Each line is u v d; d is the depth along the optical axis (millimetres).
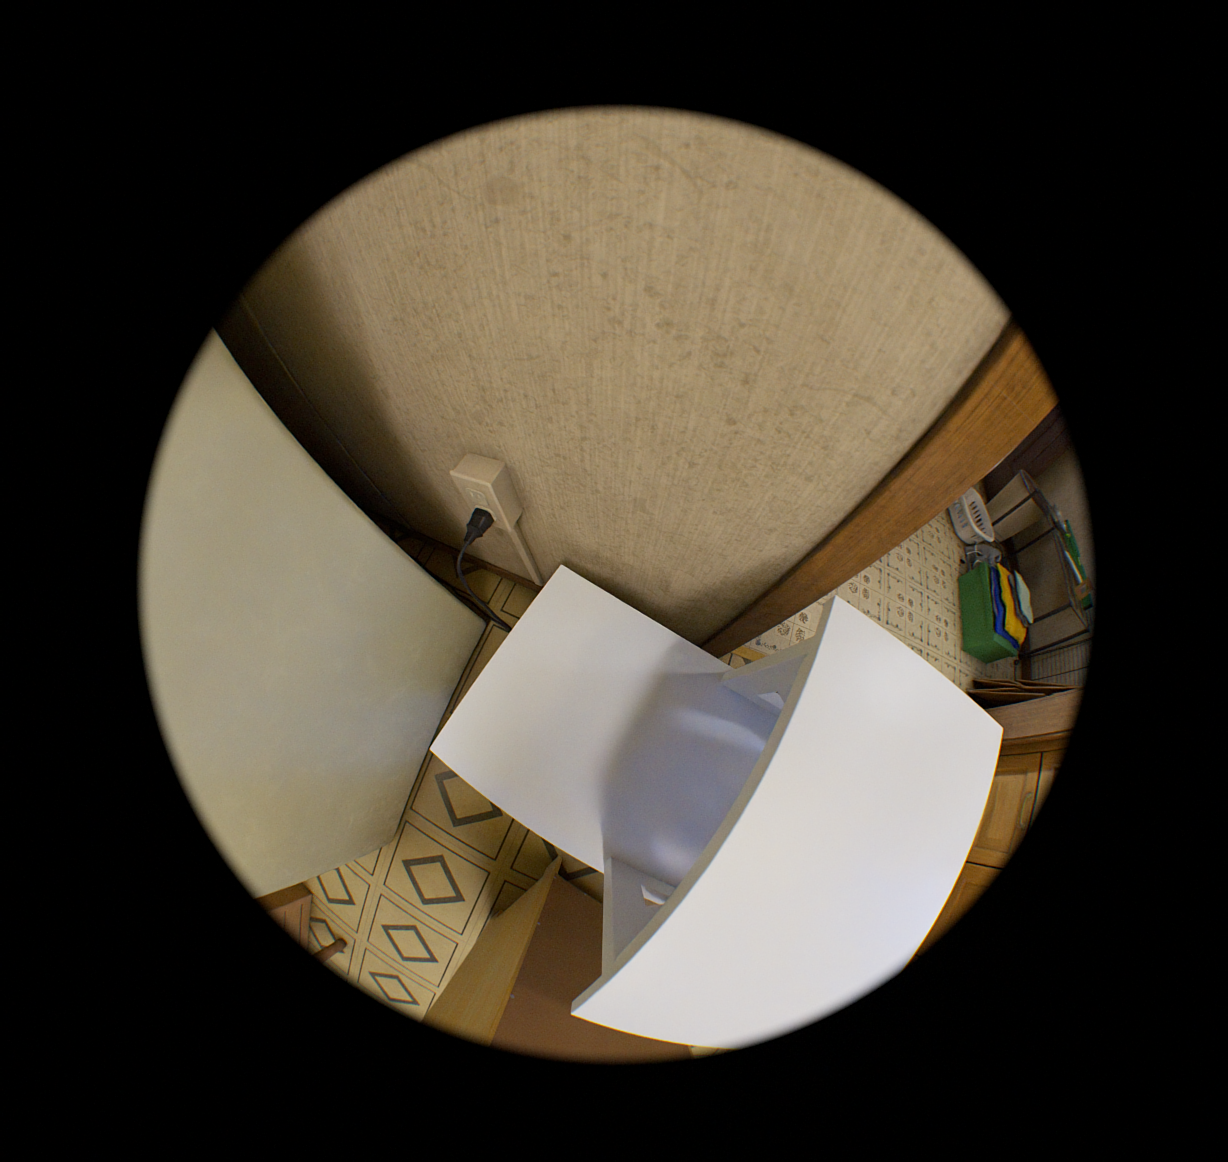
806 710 179
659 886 322
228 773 156
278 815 224
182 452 85
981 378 82
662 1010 93
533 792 393
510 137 59
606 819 382
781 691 344
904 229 51
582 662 467
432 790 645
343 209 85
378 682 432
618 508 381
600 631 485
